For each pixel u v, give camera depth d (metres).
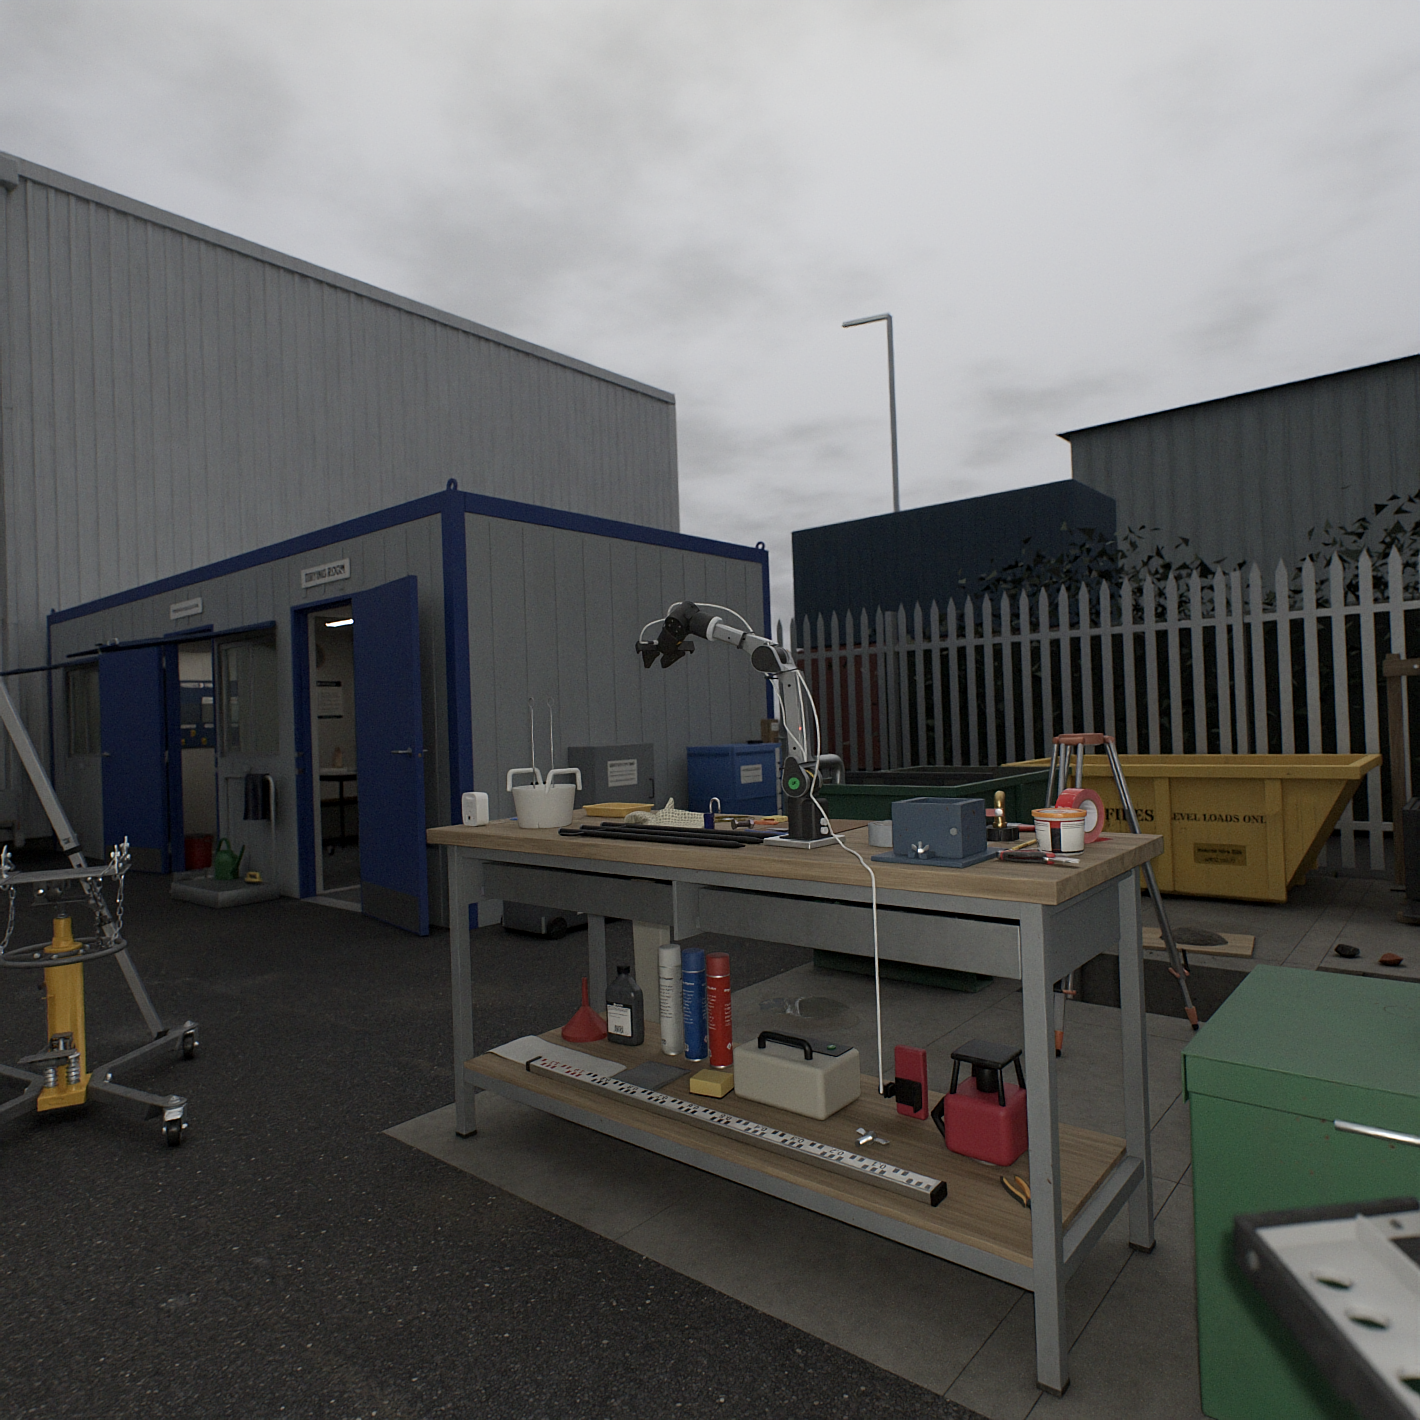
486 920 5.520
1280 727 8.075
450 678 5.445
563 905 2.483
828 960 4.328
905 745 8.168
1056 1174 1.603
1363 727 7.697
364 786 5.895
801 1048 2.321
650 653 2.326
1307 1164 1.337
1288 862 5.169
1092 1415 1.543
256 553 6.994
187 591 7.810
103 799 8.508
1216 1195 1.413
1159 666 8.689
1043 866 1.685
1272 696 8.109
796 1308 1.849
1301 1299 0.648
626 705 6.467
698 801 6.682
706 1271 1.984
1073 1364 1.664
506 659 5.695
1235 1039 1.484
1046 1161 1.594
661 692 6.743
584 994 2.861
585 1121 2.344
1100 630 7.106
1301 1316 0.649
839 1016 3.628
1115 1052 3.150
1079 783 3.284
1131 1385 1.608
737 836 2.149
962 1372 1.655
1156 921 5.022
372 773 5.785
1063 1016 3.145
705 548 7.165
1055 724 9.313
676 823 2.515
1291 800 5.155
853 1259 2.008
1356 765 4.960
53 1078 2.864
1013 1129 1.924
